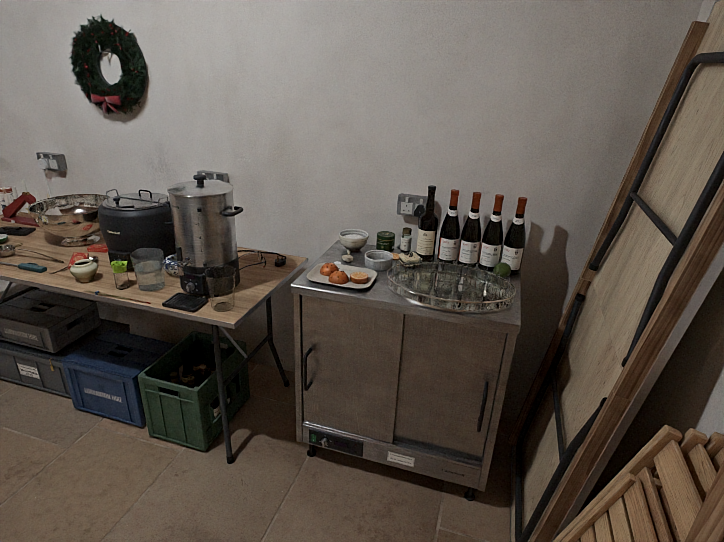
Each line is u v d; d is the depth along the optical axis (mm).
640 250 1348
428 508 1871
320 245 2278
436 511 1860
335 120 2018
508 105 1796
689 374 1180
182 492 1894
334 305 1717
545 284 2022
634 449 1464
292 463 2050
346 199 2144
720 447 944
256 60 2019
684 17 1540
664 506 945
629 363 1089
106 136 2404
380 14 1806
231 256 1829
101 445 2102
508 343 1555
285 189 2217
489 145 1872
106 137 2406
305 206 2220
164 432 2119
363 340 1738
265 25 1951
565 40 1661
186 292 1870
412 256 1894
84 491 1881
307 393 1923
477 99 1820
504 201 1938
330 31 1884
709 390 1070
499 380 1619
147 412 2087
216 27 2016
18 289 2757
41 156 2516
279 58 1987
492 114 1825
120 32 2112
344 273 1735
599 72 1668
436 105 1873
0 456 2024
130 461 2027
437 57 1805
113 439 2137
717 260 932
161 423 2101
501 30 1707
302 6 1879
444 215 2037
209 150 2257
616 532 976
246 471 2001
